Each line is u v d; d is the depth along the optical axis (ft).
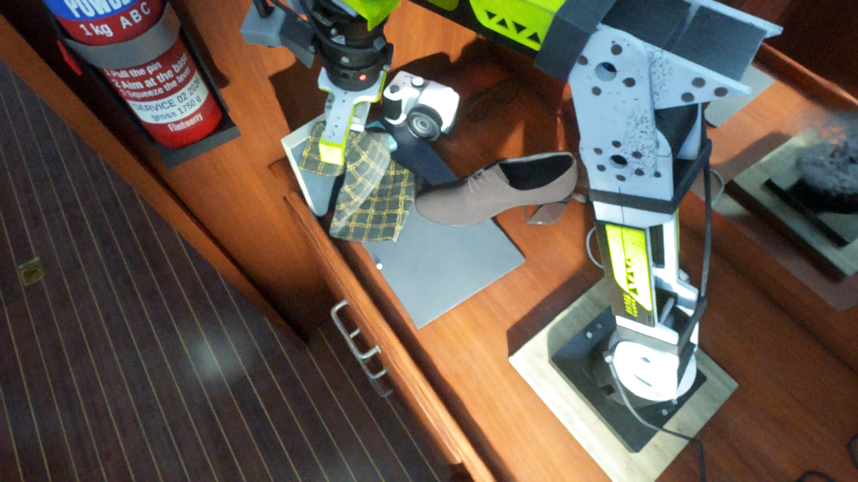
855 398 1.872
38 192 5.513
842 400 1.868
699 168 0.983
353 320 3.022
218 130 1.753
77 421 4.238
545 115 2.645
